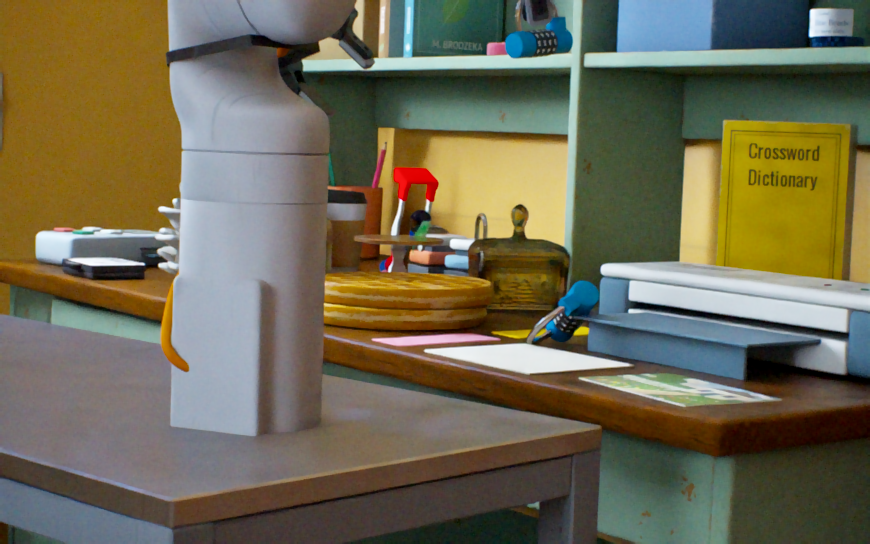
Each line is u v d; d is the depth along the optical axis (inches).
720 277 55.47
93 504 34.63
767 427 44.13
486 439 40.26
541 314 66.83
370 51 65.99
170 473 35.08
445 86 90.39
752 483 44.87
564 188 85.02
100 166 98.11
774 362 53.31
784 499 45.72
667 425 44.57
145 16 98.90
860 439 47.44
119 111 98.49
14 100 94.53
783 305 52.92
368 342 56.24
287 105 39.84
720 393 47.36
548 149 85.94
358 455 37.74
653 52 68.64
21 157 95.12
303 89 67.24
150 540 33.25
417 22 82.47
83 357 51.62
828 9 63.11
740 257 67.08
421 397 46.24
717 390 47.91
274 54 42.49
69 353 52.39
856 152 66.41
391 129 97.18
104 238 81.02
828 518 46.92
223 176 39.44
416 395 46.56
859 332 50.51
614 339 54.86
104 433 39.27
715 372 51.23
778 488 45.52
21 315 82.89
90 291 73.37
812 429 45.23
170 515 32.78
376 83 95.66
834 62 61.03
